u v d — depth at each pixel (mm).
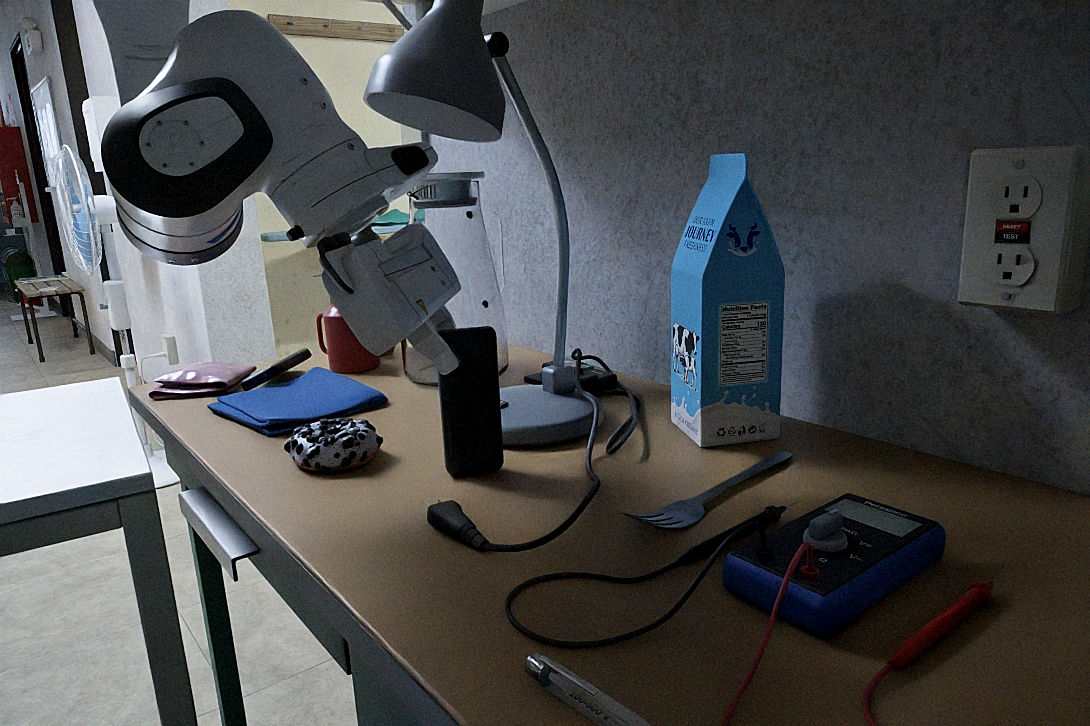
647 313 938
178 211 540
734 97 780
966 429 656
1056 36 553
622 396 885
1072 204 533
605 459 698
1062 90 556
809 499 599
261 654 1767
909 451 687
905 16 633
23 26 4602
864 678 392
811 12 697
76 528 593
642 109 882
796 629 435
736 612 454
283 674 1692
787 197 752
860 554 459
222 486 682
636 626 444
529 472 676
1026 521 549
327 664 1720
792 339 778
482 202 1178
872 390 718
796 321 770
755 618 447
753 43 751
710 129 811
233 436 804
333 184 580
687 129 835
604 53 914
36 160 6206
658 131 869
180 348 3082
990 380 633
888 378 703
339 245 564
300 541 566
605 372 915
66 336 5651
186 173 530
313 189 579
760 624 441
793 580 434
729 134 793
